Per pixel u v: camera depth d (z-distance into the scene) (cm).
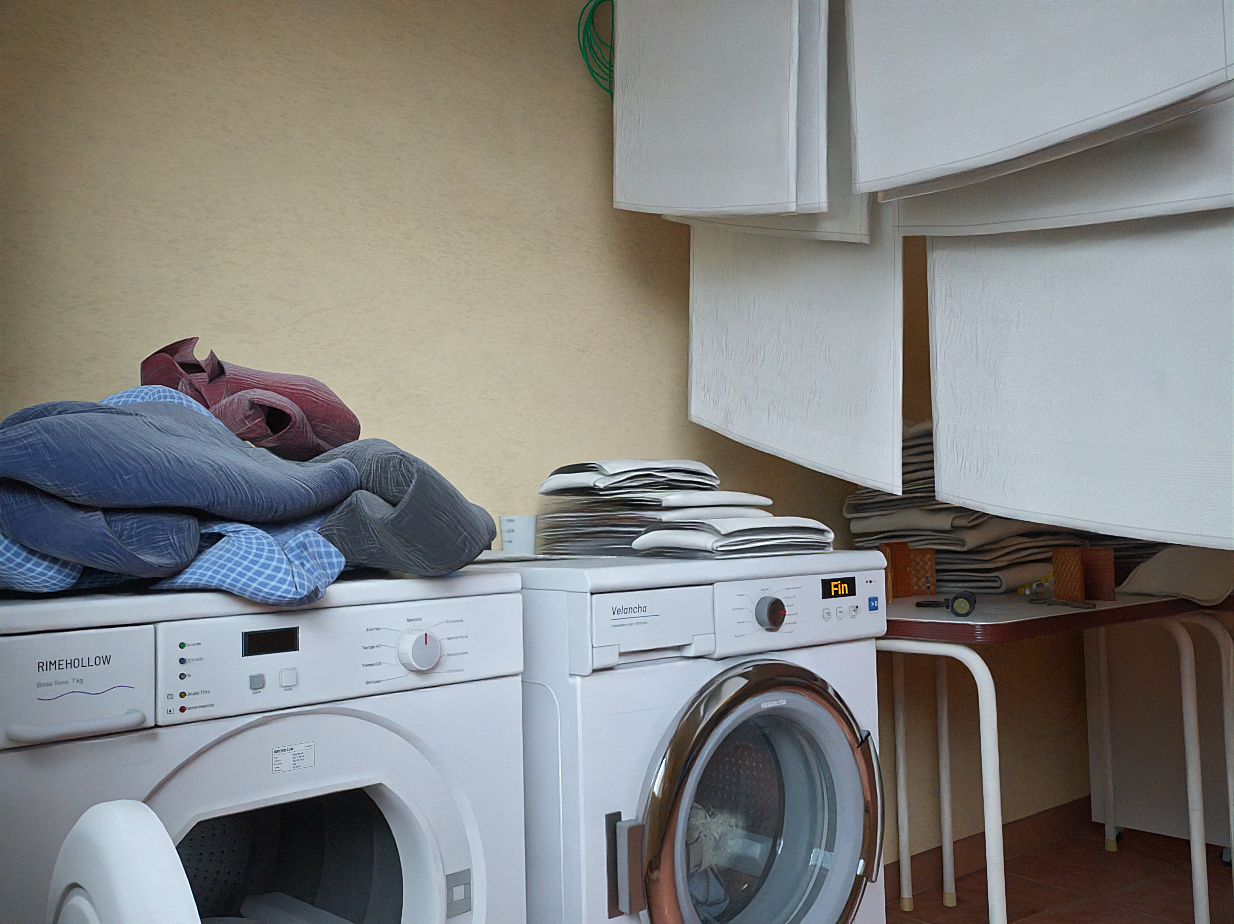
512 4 214.9
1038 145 121.3
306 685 118.2
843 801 170.1
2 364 156.4
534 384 213.2
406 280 197.1
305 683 118.1
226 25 179.2
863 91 143.6
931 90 134.0
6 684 98.3
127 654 105.6
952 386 153.7
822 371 177.0
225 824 162.4
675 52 180.4
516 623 138.1
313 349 185.5
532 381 212.9
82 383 162.8
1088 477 136.0
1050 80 119.8
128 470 106.0
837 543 265.8
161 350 139.3
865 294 168.7
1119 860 298.2
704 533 163.5
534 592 152.0
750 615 161.7
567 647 146.4
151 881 72.5
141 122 170.1
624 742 148.6
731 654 159.4
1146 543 259.4
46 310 160.3
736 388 195.2
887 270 165.1
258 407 130.3
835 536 265.5
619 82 194.5
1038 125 121.2
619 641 146.3
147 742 107.1
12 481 105.7
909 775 278.0
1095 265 135.3
